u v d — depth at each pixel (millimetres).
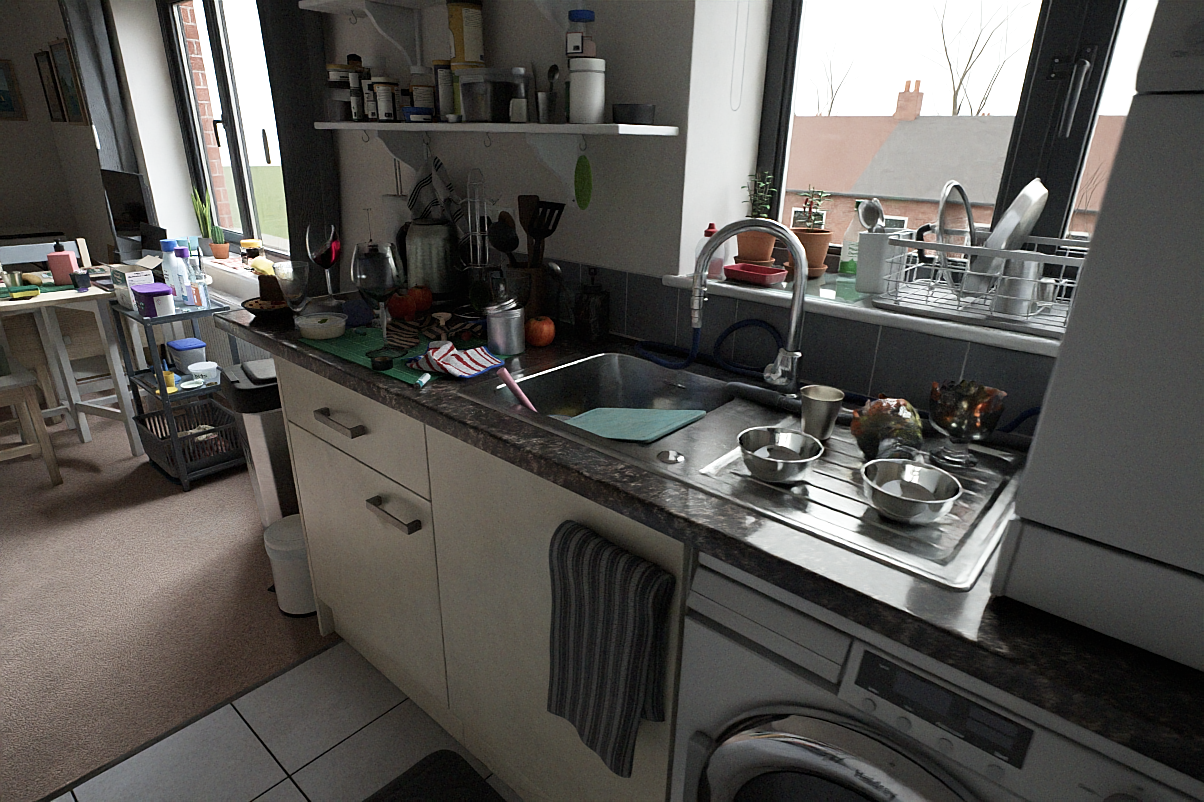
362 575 1660
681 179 1457
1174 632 629
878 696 782
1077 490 650
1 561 2276
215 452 2906
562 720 1238
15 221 4553
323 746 1619
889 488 947
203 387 2734
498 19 1677
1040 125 1264
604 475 984
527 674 1275
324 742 1630
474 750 1592
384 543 1530
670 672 1006
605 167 1583
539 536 1131
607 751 1039
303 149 2218
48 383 3272
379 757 1594
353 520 1607
